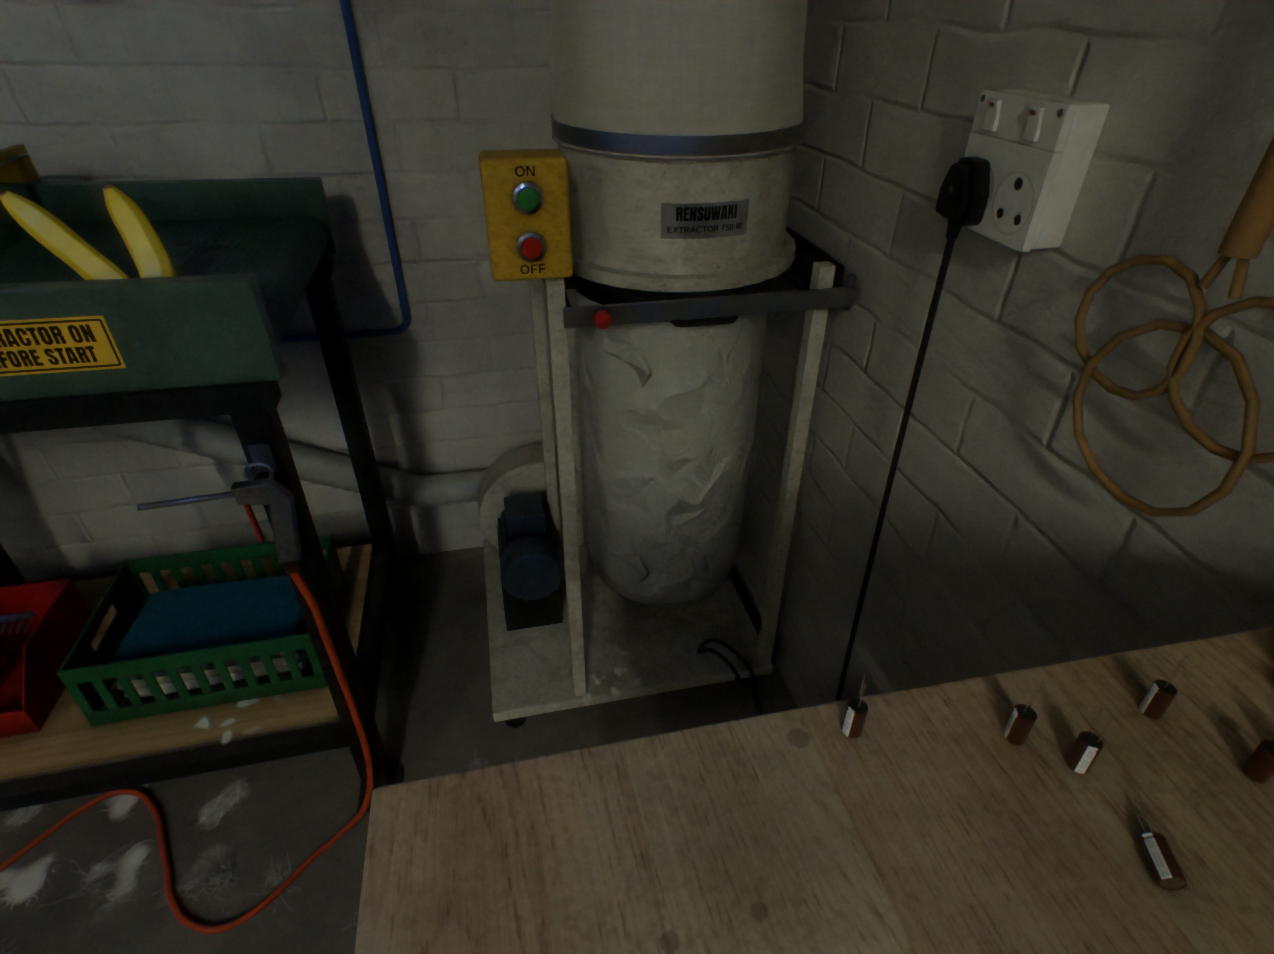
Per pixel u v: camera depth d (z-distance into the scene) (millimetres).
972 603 860
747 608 1705
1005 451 773
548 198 837
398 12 1228
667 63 837
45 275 936
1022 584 772
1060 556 714
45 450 1510
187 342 795
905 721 376
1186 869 316
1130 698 390
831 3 1027
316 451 1570
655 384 1088
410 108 1307
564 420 1049
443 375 1602
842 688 1122
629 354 1072
